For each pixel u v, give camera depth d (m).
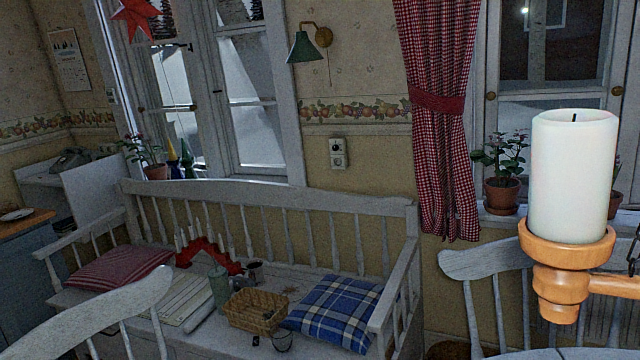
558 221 0.286
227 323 1.648
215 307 1.744
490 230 1.645
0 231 1.836
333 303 1.521
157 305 1.812
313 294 1.597
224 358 1.552
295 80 1.778
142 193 2.253
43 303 2.040
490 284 1.727
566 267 0.289
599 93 1.383
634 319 1.467
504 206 1.498
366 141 1.737
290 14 1.682
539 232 0.301
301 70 1.749
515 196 1.488
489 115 1.553
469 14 1.315
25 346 0.963
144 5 1.968
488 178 1.568
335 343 1.407
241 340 1.544
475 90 1.520
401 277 1.401
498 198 1.490
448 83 1.408
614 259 1.117
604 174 0.270
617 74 1.342
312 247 1.881
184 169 2.357
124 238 2.725
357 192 1.844
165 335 1.621
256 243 2.224
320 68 1.709
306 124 1.832
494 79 1.502
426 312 1.913
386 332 1.499
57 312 2.008
